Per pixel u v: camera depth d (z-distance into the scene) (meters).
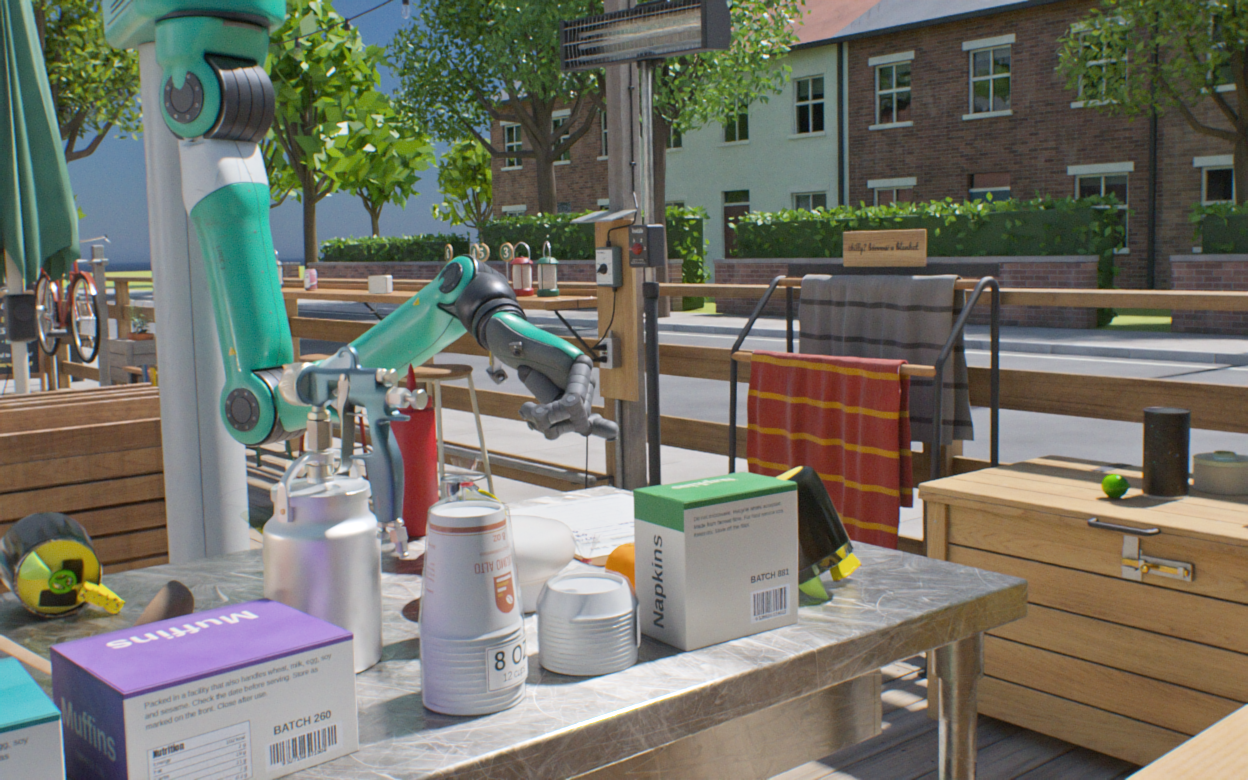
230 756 0.803
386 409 0.993
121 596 1.280
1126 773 2.789
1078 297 3.362
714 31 3.827
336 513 1.012
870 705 1.305
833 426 3.686
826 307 3.935
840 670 1.087
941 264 3.668
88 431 2.499
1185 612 2.604
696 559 1.061
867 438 3.566
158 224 1.825
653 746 0.954
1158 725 2.682
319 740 0.847
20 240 4.056
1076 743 2.830
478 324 1.449
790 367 3.788
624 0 4.596
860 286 3.814
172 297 1.828
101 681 0.778
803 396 3.760
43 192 4.137
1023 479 3.109
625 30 4.151
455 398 6.058
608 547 1.418
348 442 1.029
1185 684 2.616
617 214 4.586
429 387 5.300
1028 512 2.846
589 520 1.559
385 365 1.560
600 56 4.238
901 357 3.701
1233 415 3.114
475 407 5.197
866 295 3.804
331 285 6.858
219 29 1.617
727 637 1.087
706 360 4.624
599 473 5.196
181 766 0.781
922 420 3.684
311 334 7.276
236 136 1.666
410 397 0.977
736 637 1.093
